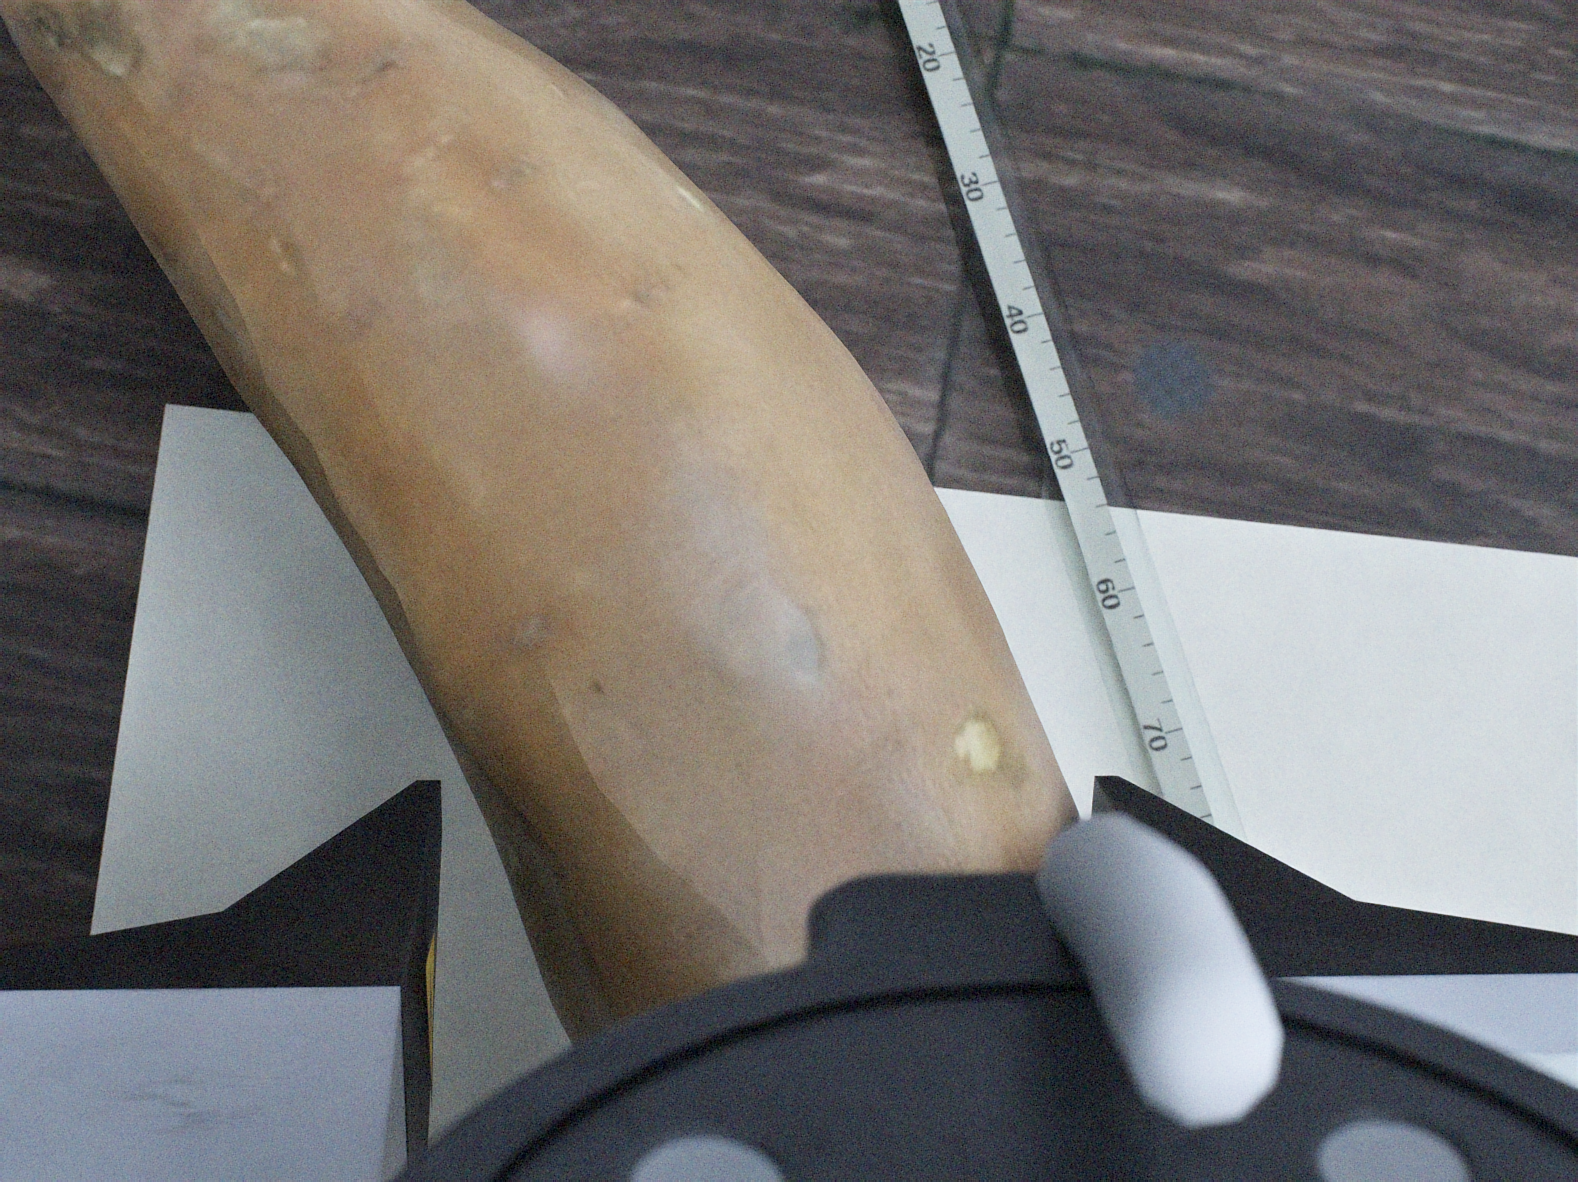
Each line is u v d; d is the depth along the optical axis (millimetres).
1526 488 411
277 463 393
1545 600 407
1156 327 412
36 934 375
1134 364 410
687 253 290
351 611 389
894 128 415
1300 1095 130
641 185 292
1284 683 400
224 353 298
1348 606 404
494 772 295
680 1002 134
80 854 378
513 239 284
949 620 298
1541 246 421
